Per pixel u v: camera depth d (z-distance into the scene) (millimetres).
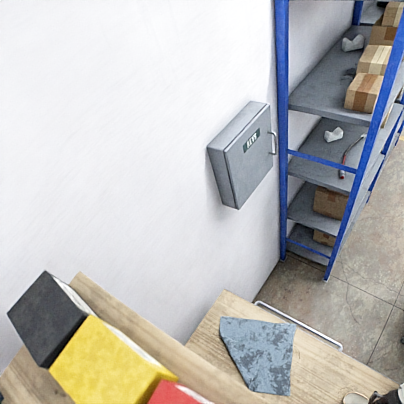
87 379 352
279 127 1163
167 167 753
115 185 639
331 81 1082
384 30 993
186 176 841
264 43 807
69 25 386
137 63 517
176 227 930
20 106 393
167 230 897
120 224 715
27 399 455
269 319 1198
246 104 900
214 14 598
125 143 600
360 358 1824
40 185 487
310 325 2006
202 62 652
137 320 470
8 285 524
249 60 793
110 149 576
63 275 635
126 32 464
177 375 415
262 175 1095
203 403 320
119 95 525
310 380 1054
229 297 1284
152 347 443
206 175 923
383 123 1391
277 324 1178
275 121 1129
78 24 395
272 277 2237
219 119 827
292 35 908
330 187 1339
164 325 1184
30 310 428
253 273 1874
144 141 641
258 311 1224
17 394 464
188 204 922
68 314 405
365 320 1922
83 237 634
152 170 713
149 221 805
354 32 1238
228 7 619
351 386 1007
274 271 2255
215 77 717
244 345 1172
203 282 1304
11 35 335
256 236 1597
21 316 427
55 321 405
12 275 522
